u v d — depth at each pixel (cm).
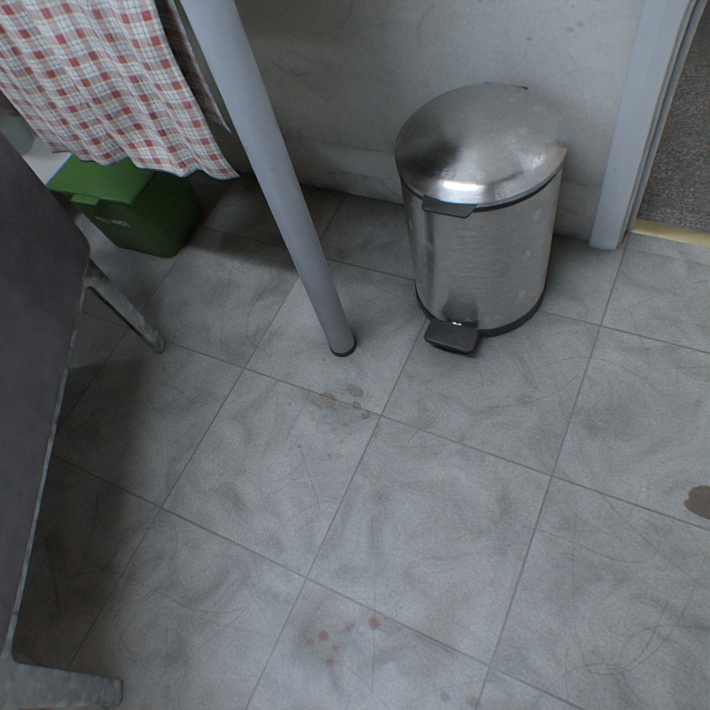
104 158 89.8
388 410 107.5
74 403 122.2
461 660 85.6
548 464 97.1
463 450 101.0
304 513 100.9
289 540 99.2
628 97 87.3
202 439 112.0
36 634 99.5
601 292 111.1
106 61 72.4
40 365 82.3
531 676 82.9
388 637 89.0
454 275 96.7
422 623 89.0
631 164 97.1
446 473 99.6
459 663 85.4
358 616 91.2
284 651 90.8
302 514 100.9
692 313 105.4
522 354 107.9
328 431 107.7
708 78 133.0
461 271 95.1
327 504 100.9
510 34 88.5
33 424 79.2
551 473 96.3
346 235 130.7
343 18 98.5
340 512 99.8
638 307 108.1
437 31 93.2
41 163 139.1
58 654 97.1
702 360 100.8
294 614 93.2
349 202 135.5
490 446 100.5
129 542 104.6
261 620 93.7
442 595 90.4
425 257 98.0
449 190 81.8
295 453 106.8
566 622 85.4
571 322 109.2
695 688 78.7
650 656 81.3
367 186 132.2
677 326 104.7
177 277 134.3
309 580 95.3
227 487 106.1
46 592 102.9
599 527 90.9
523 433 100.5
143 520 106.2
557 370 105.0
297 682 88.3
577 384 103.0
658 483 92.3
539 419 101.2
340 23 99.6
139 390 120.6
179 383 119.5
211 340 123.4
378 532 96.9
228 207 142.5
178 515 105.3
